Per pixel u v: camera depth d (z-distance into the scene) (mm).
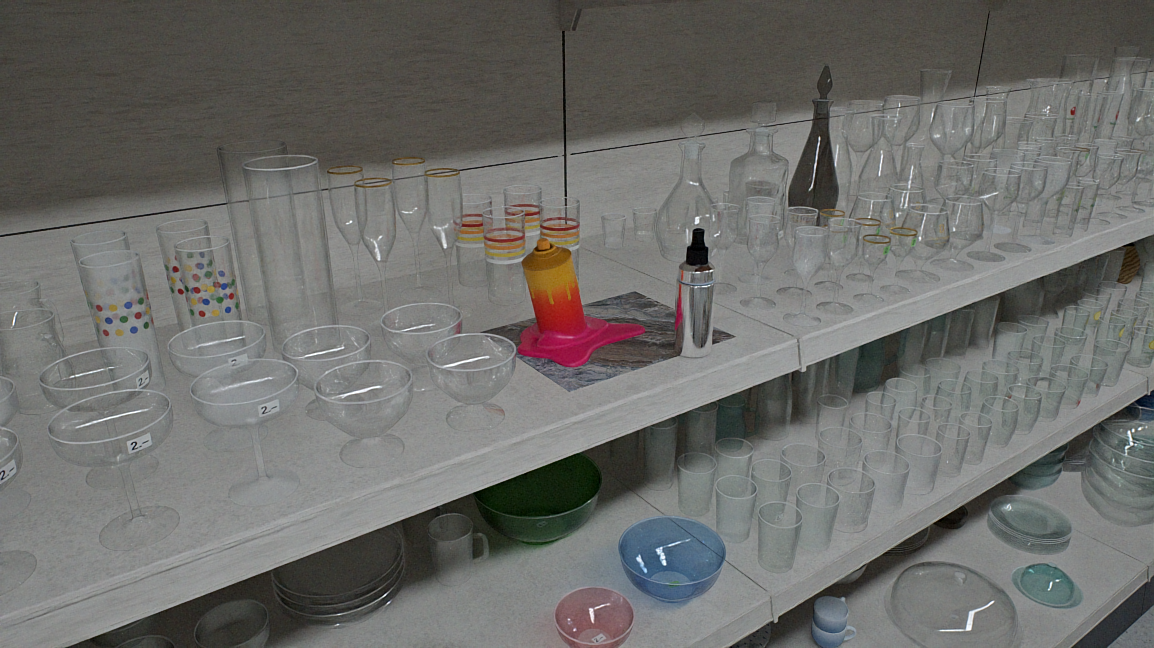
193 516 759
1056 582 2051
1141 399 2937
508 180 1441
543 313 1083
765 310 1223
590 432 944
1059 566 2106
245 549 739
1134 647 2062
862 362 2089
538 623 1247
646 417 989
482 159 1399
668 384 1004
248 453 861
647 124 1582
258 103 1163
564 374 1026
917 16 1953
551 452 916
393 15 1234
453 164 1370
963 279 1344
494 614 1266
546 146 1465
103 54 1038
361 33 1215
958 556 2145
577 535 1445
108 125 1066
